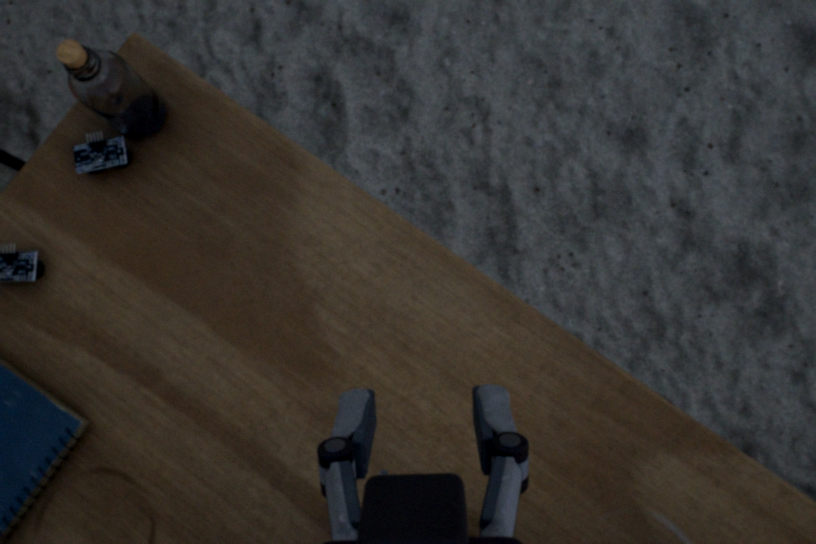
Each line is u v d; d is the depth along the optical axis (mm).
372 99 1300
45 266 506
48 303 501
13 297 503
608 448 469
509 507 198
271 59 1322
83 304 500
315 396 483
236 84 1317
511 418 240
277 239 502
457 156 1275
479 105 1289
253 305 495
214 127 518
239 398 485
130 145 518
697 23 1296
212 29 1337
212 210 507
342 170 1281
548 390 477
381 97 1300
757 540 456
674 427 469
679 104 1273
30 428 477
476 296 489
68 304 501
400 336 487
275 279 497
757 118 1263
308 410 481
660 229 1238
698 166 1253
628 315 1216
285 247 501
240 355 490
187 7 1346
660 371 1198
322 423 480
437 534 141
